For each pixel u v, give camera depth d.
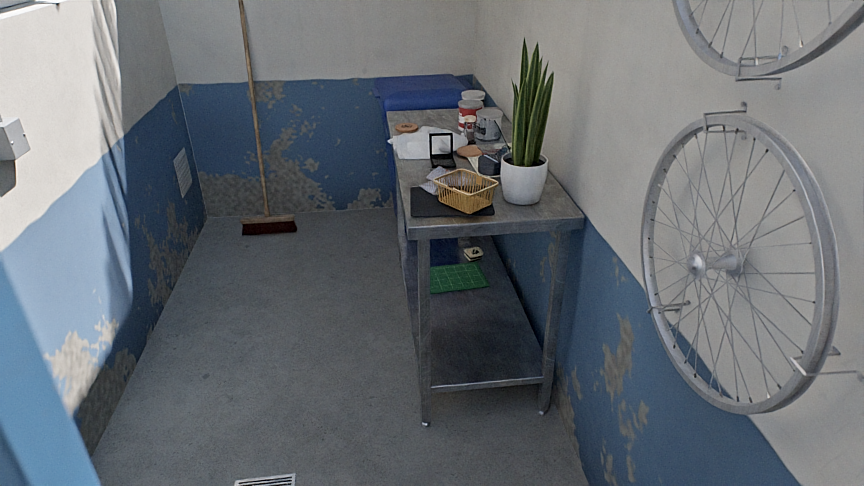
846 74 0.810
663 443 1.400
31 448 0.260
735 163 1.058
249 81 3.197
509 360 2.180
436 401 2.269
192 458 2.040
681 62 1.214
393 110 2.928
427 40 3.314
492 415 2.204
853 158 0.807
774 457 1.009
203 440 2.109
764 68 0.862
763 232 0.996
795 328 0.937
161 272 2.819
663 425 1.393
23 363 0.256
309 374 2.408
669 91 1.267
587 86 1.721
